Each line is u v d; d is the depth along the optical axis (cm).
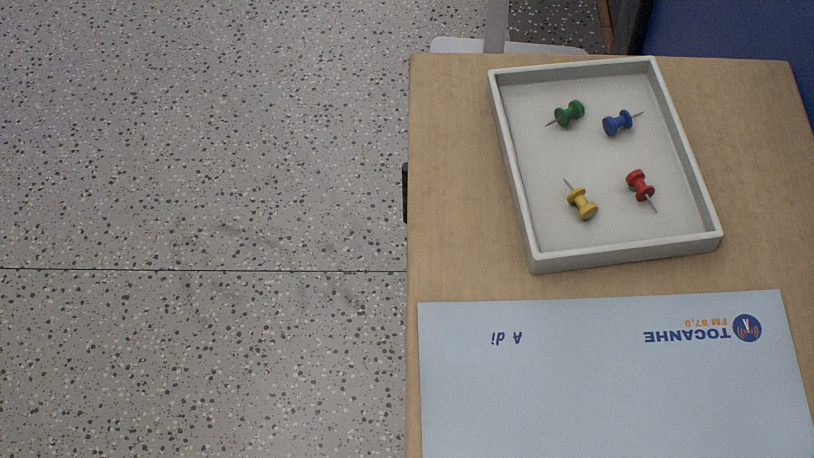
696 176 35.3
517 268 34.4
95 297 145.9
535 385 31.6
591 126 38.0
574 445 30.4
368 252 150.4
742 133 38.1
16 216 155.3
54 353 140.0
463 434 30.6
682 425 30.7
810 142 37.8
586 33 179.1
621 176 36.5
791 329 32.7
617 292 33.8
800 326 32.8
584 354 32.3
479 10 182.9
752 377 31.6
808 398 31.1
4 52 179.1
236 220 154.2
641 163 36.8
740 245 34.9
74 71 175.2
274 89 171.2
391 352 140.0
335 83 171.8
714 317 33.0
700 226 35.0
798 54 40.0
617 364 32.0
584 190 35.1
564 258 33.4
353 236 152.2
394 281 147.2
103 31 181.5
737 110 38.9
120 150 163.4
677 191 36.0
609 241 34.7
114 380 137.4
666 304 33.4
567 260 33.6
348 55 176.0
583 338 32.7
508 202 36.1
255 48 177.5
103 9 185.4
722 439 30.3
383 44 177.6
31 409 134.5
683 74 40.1
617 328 32.9
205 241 151.9
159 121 167.2
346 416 134.1
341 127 165.6
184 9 184.6
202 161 161.6
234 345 140.9
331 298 145.5
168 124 166.7
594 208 34.7
